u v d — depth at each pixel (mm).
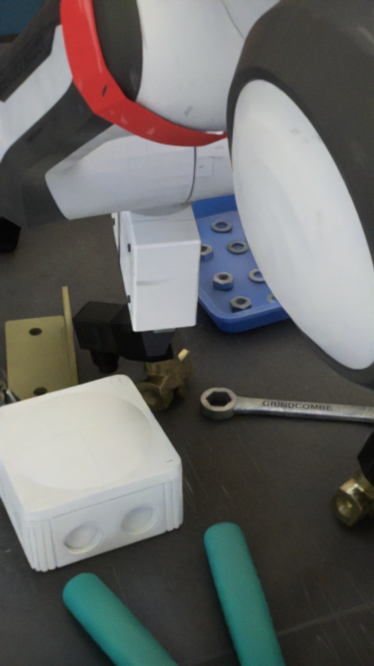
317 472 850
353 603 753
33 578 774
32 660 721
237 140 260
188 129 458
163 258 766
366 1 229
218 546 766
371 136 219
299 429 888
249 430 888
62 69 475
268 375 941
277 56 240
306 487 838
